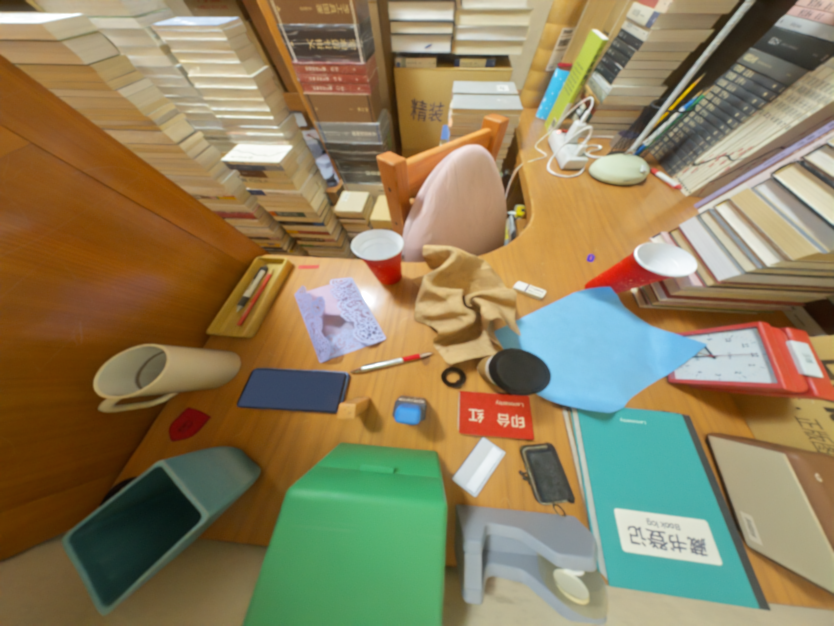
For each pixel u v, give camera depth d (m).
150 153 0.586
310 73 0.616
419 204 0.389
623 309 0.340
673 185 0.501
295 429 0.261
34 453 0.192
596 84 0.593
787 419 0.232
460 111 0.530
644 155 0.536
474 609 0.174
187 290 0.297
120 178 0.224
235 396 0.280
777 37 0.375
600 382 0.285
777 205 0.217
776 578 0.198
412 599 0.129
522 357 0.203
